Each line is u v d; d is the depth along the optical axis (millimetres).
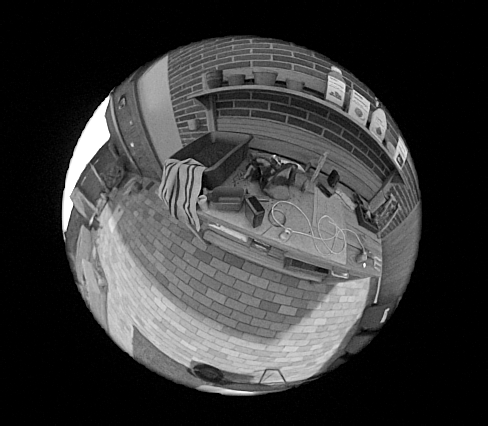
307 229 359
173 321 690
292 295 906
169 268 1044
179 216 476
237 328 729
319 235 345
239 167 534
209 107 453
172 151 1199
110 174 1538
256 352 521
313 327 626
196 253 1162
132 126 690
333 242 326
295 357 368
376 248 273
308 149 506
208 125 579
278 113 426
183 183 375
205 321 757
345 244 316
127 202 1605
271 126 485
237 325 751
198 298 898
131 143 1055
